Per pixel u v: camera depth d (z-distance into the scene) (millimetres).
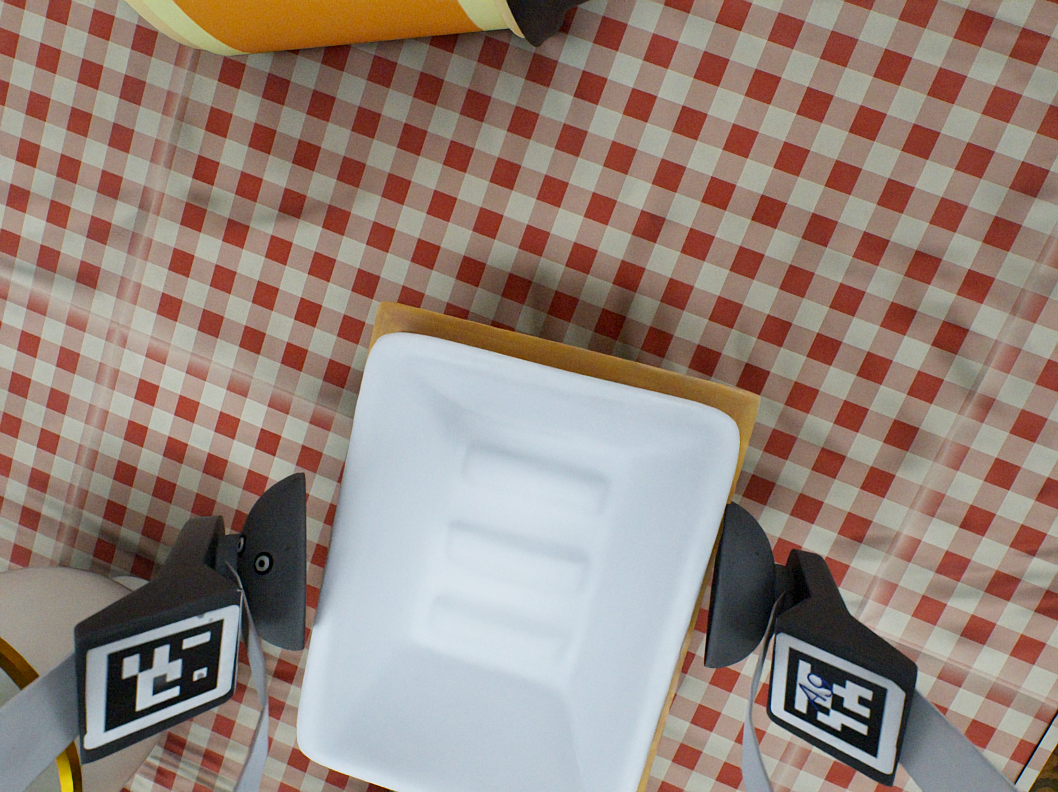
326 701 117
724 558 100
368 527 112
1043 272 134
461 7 106
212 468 165
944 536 144
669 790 161
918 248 136
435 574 137
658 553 110
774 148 137
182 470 166
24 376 168
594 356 112
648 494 118
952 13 129
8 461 172
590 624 132
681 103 138
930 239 136
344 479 107
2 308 166
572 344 148
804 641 79
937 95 132
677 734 159
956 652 147
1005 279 135
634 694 109
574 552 131
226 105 151
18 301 165
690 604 102
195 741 177
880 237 137
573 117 141
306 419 159
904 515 144
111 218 158
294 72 148
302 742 117
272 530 95
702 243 141
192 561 82
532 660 136
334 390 157
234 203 154
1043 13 127
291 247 154
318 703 116
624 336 146
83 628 63
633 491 124
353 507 108
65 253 161
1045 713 146
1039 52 128
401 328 115
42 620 123
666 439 108
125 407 165
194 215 155
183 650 72
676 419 99
